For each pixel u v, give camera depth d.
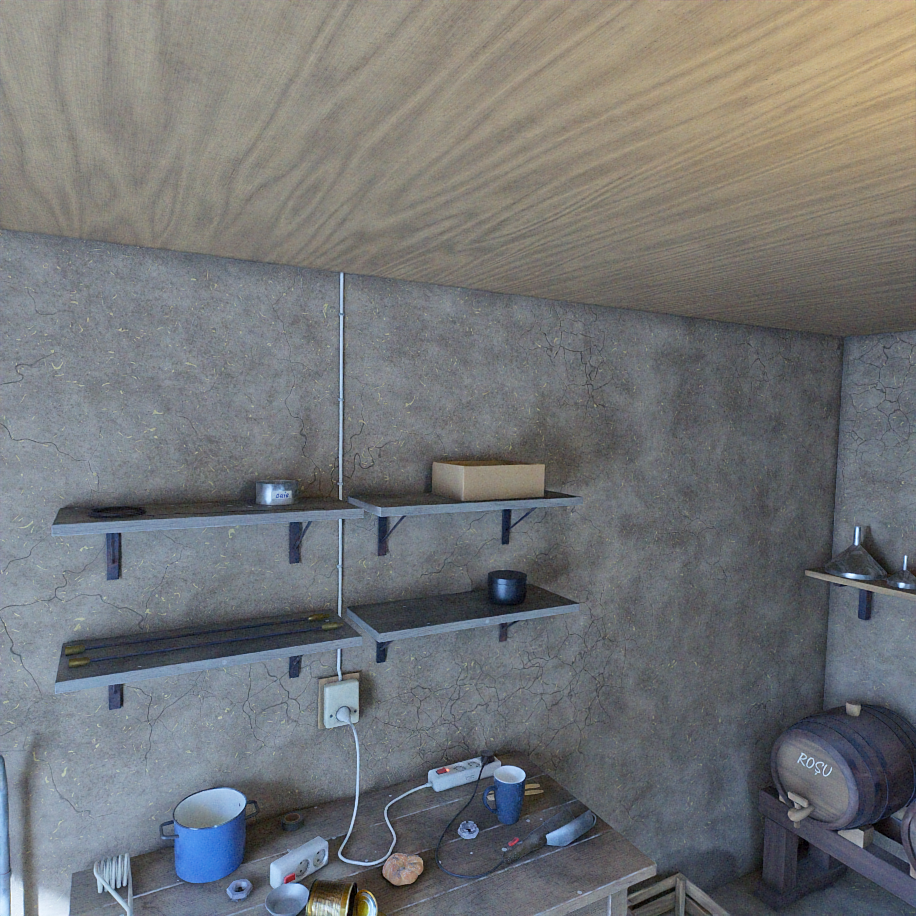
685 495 2.337
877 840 2.637
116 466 1.464
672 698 2.375
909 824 2.025
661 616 2.320
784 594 2.649
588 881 1.460
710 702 2.477
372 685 1.800
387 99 0.754
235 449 1.586
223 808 1.572
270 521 1.397
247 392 1.590
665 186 1.016
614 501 2.178
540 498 1.749
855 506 2.697
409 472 1.811
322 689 1.717
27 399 1.376
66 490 1.421
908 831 2.023
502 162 0.933
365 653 1.784
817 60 0.655
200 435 1.545
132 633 1.503
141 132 0.857
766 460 2.540
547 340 2.006
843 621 2.747
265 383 1.609
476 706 1.970
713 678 2.476
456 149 0.891
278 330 1.615
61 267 1.389
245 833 1.517
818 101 0.738
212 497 1.567
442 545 1.876
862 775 2.190
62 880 1.467
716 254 1.422
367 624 1.605
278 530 1.649
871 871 2.179
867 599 2.616
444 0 0.572
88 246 1.410
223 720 1.614
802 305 2.016
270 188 1.061
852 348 2.698
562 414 2.051
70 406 1.414
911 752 2.314
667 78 0.695
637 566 2.248
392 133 0.844
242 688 1.631
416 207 1.142
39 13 0.603
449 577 1.894
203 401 1.543
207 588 1.575
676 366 2.274
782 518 2.612
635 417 2.198
